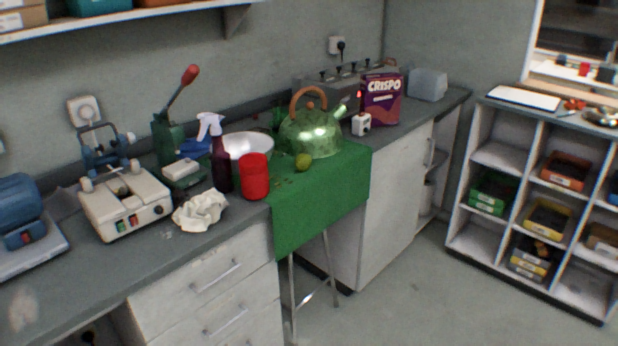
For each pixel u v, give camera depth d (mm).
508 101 1589
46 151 1106
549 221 1774
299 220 1185
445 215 2403
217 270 1025
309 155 1290
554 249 1854
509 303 1815
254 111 1677
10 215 806
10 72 956
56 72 1050
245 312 1128
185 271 939
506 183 1995
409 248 2210
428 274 2020
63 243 874
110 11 946
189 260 907
